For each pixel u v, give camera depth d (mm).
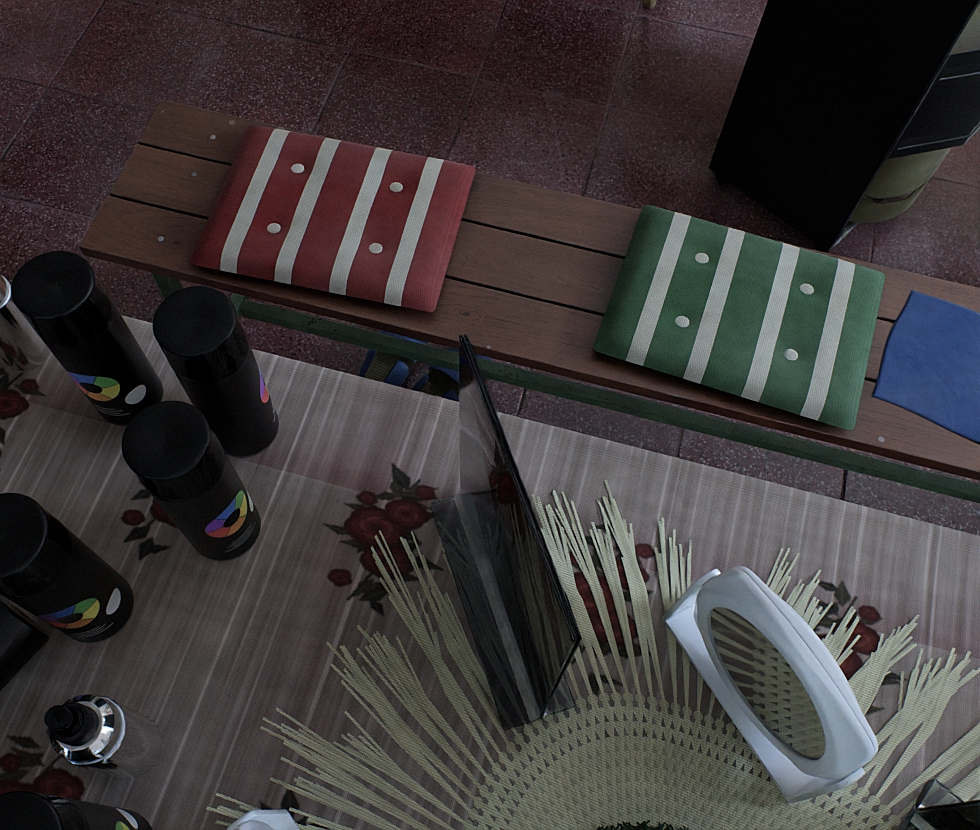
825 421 1250
